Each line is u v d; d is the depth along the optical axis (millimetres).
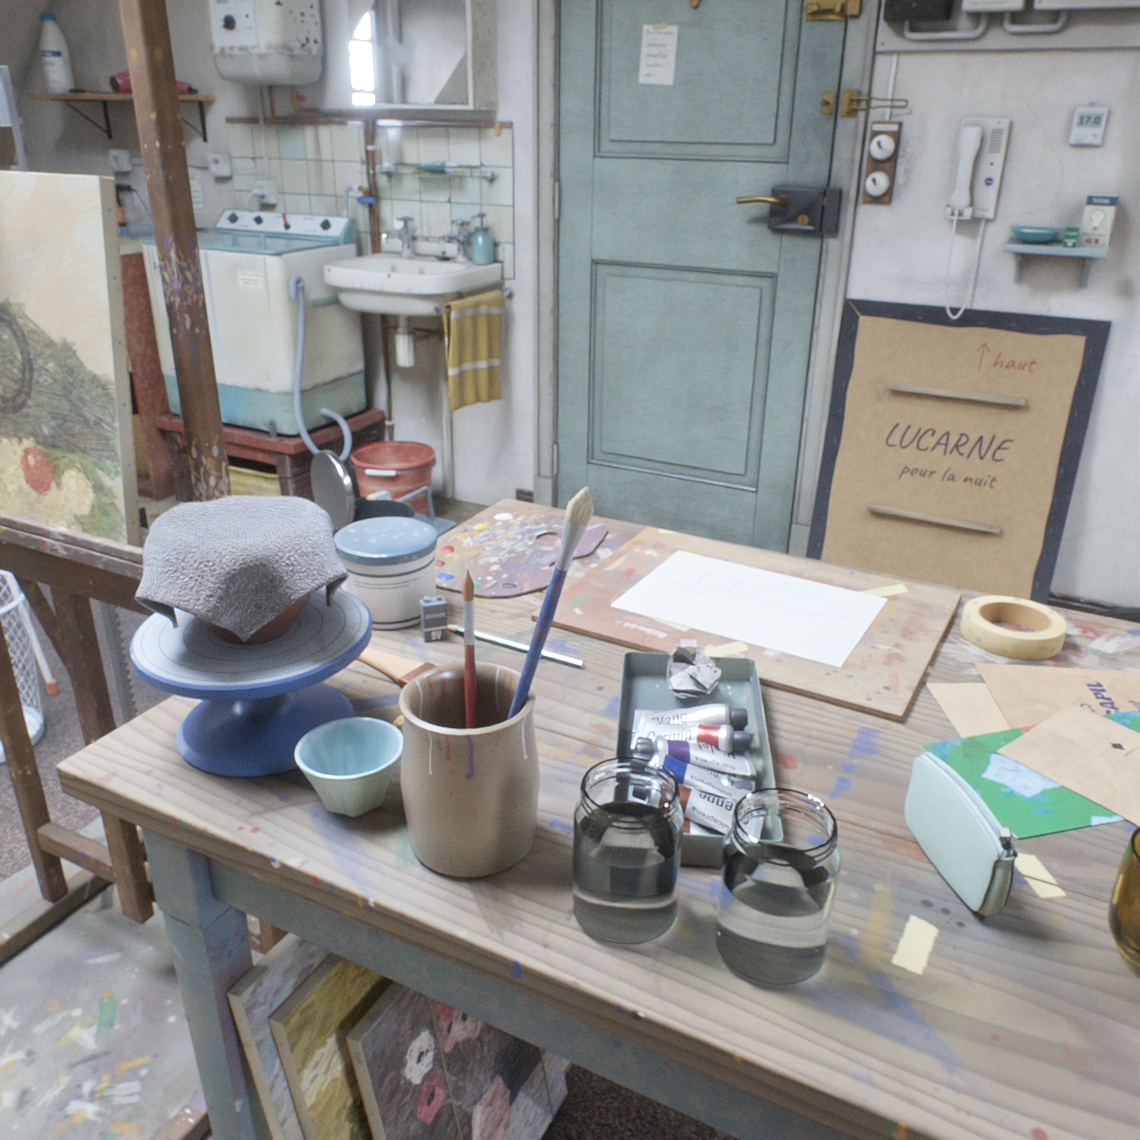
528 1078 1316
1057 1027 620
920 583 1205
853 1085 582
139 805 817
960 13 2334
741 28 2585
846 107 2504
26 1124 1368
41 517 1146
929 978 654
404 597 1071
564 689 977
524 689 713
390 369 3504
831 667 1002
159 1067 1451
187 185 1017
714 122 2701
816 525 2860
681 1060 626
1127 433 2504
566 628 1085
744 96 2642
